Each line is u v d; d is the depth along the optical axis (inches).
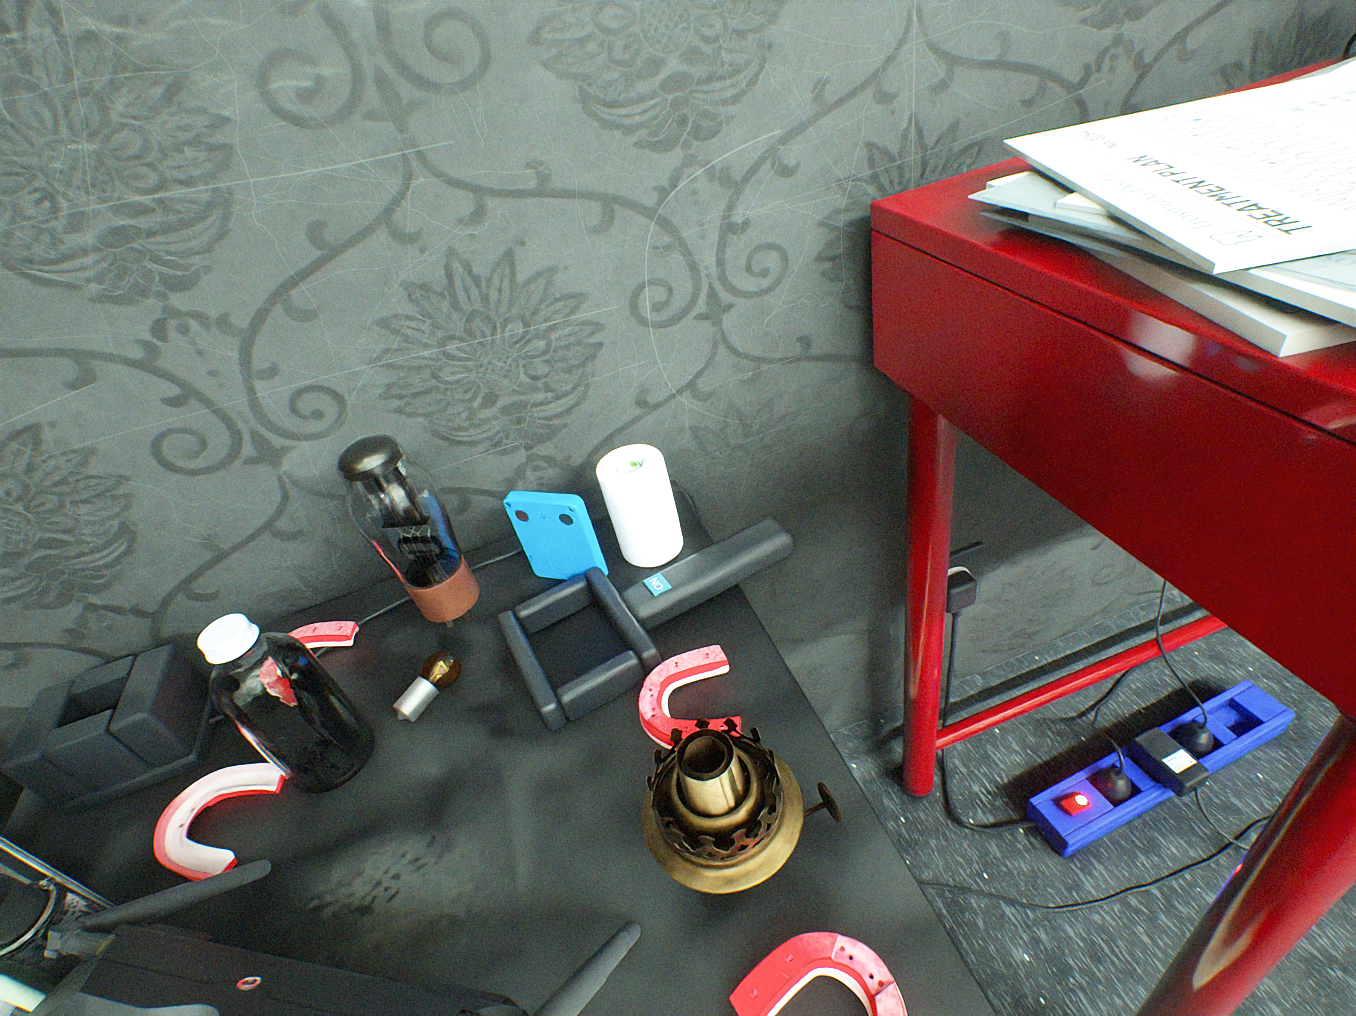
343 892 13.50
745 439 22.89
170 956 9.96
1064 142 15.53
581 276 18.31
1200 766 30.98
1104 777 32.09
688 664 15.65
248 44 13.80
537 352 19.10
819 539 26.58
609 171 17.10
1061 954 29.03
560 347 19.22
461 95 15.33
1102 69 19.54
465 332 18.20
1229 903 15.73
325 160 15.23
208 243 15.43
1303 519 10.29
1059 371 13.97
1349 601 10.07
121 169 14.27
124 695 15.89
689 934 11.78
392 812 14.69
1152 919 29.35
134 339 16.02
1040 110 19.65
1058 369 13.98
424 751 15.74
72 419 16.54
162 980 9.29
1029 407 15.21
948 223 16.20
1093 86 19.74
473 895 13.00
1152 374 11.91
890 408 24.05
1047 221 13.95
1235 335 10.56
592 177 17.06
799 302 20.70
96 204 14.46
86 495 17.59
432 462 19.96
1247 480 10.93
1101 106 20.16
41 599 18.71
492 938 12.35
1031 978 28.61
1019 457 16.14
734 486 23.85
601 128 16.53
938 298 16.98
